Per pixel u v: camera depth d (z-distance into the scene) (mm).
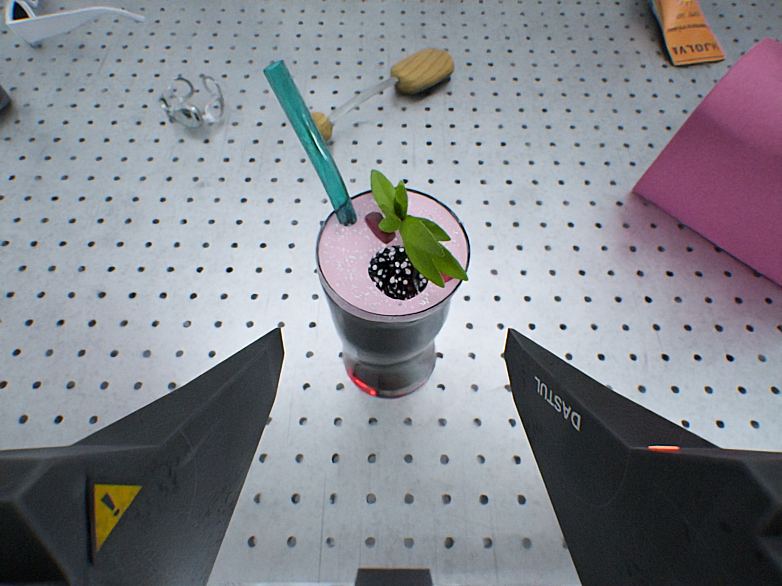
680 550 61
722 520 53
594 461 81
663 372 311
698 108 300
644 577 69
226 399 92
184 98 436
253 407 105
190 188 386
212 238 362
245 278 344
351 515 268
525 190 388
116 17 503
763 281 347
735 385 307
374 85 452
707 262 355
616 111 438
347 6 517
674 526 62
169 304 333
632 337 324
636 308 335
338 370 310
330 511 268
